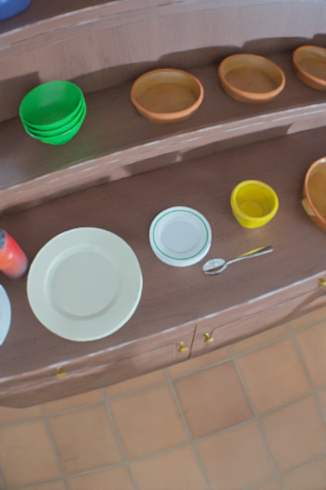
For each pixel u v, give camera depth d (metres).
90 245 0.964
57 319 0.882
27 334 0.902
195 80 0.734
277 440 1.532
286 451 1.507
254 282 0.951
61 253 0.956
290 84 0.783
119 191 1.069
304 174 1.087
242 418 1.585
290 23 0.754
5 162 0.704
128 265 0.937
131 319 0.918
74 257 0.961
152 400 1.631
